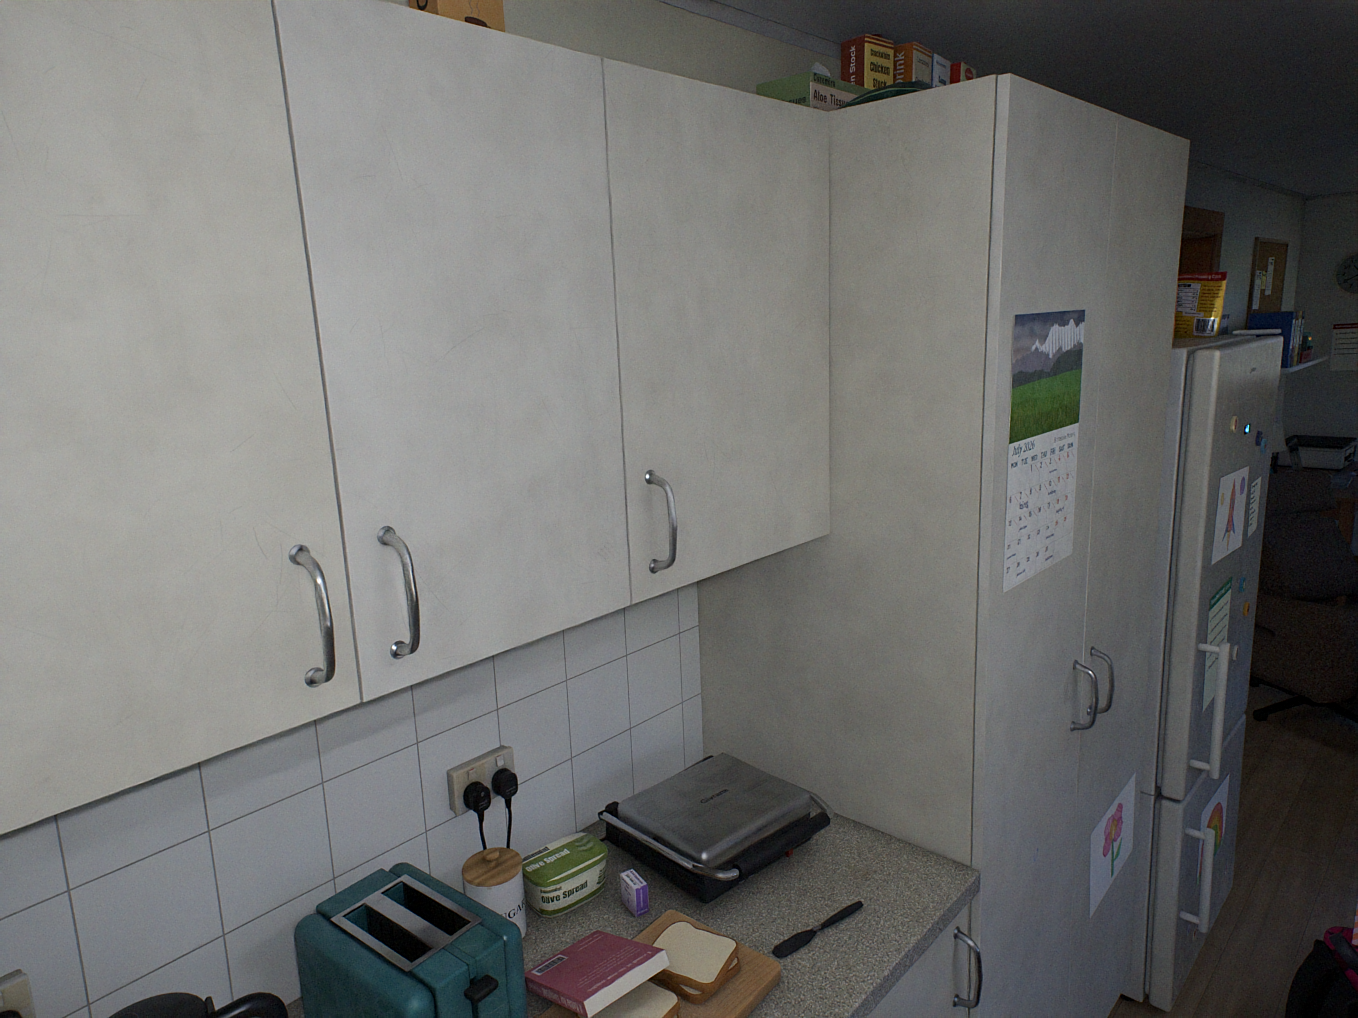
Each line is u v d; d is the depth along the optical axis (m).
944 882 1.496
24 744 0.743
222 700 0.852
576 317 1.116
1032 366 1.444
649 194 1.184
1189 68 2.375
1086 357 1.624
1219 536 2.207
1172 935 2.312
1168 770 2.240
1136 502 1.944
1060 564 1.648
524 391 1.069
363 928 1.201
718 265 1.301
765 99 1.336
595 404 1.155
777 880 1.514
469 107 0.975
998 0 1.758
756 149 1.334
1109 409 1.748
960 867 1.533
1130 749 2.119
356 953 1.109
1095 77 2.408
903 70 1.817
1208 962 2.588
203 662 0.836
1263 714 3.997
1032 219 1.384
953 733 1.513
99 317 0.747
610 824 1.605
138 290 0.765
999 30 1.949
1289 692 3.918
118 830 1.103
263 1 0.813
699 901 1.445
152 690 0.807
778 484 1.470
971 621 1.454
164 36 0.761
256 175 0.823
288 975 1.286
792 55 1.899
